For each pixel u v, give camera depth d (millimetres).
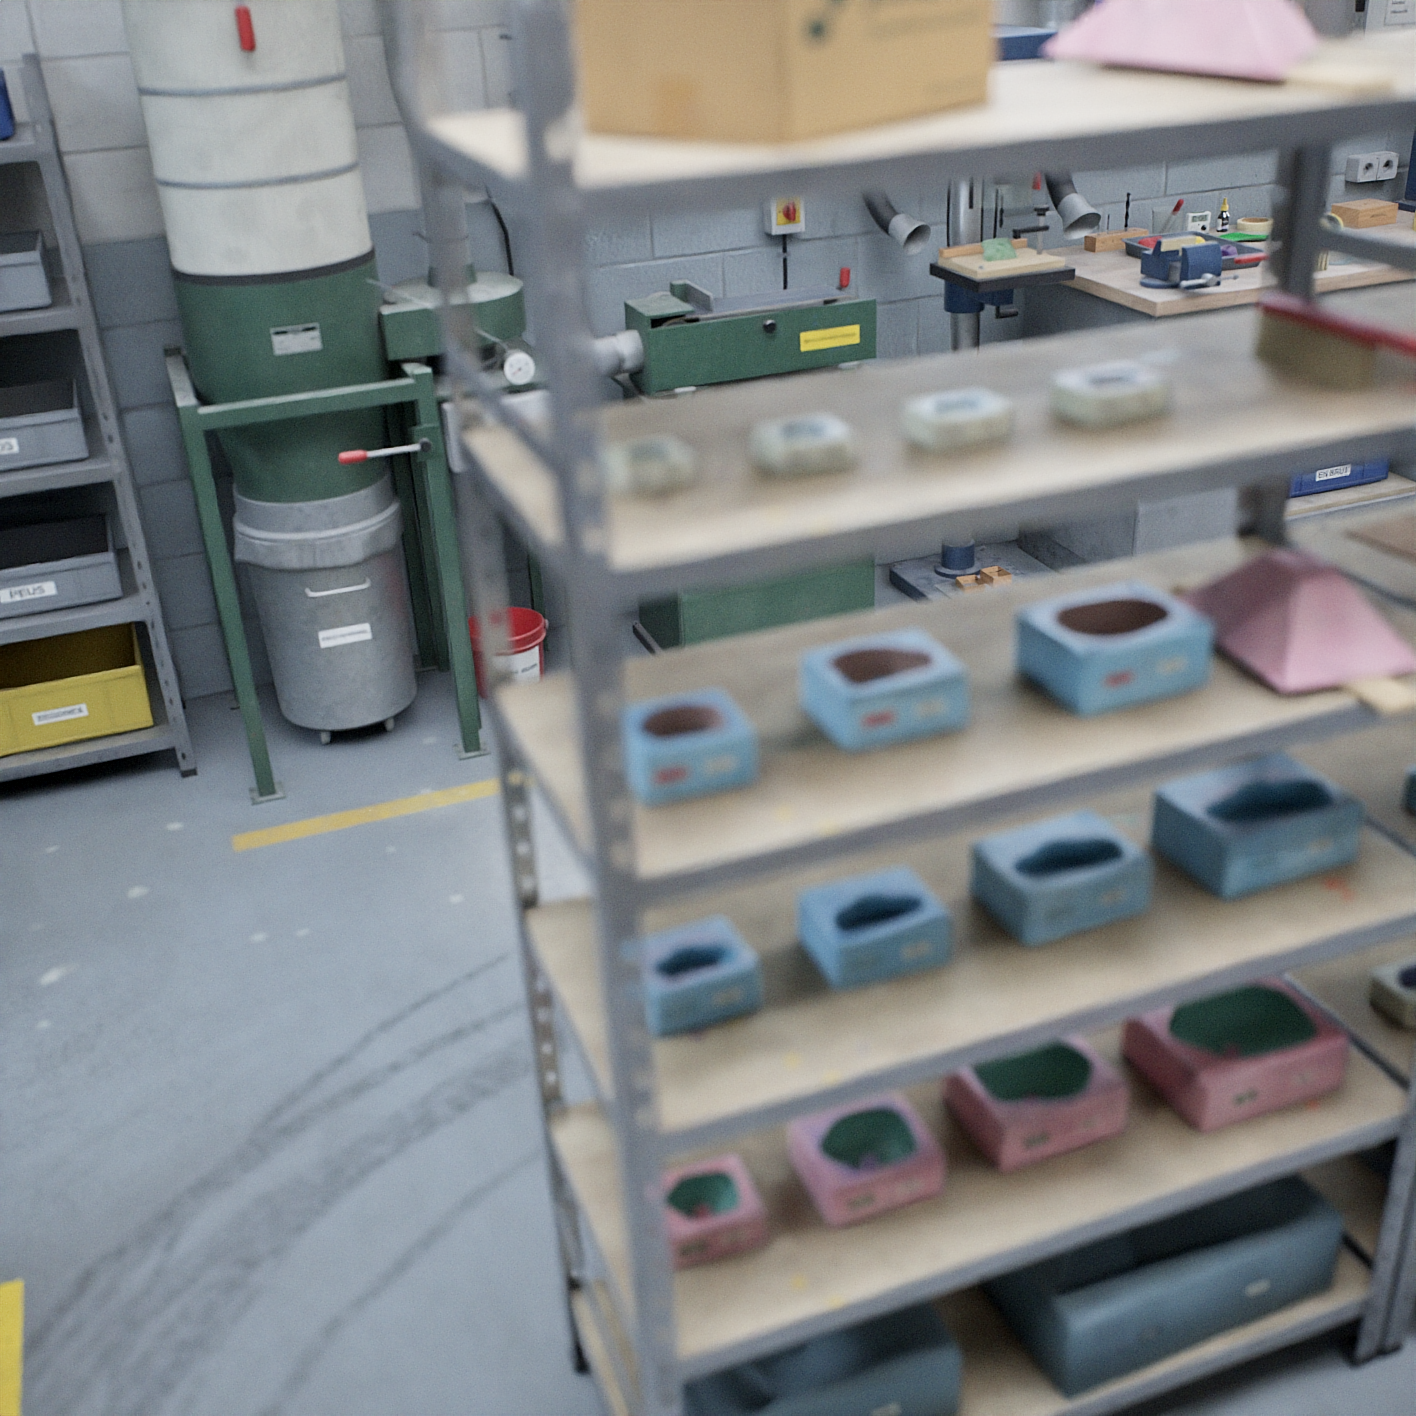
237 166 3229
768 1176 1932
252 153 3229
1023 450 1483
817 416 1609
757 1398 1958
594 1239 1861
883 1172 1846
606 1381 2059
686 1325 1736
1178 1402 2152
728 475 1459
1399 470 4685
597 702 1315
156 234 3743
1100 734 1605
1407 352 1519
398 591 3853
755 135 1222
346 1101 2778
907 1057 1631
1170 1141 1952
